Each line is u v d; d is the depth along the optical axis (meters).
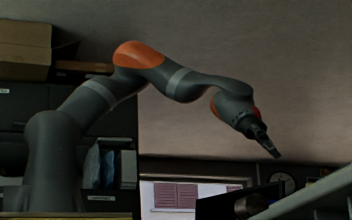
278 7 2.693
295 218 1.584
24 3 2.512
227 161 5.075
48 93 2.774
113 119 2.850
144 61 1.947
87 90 1.907
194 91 1.936
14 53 2.581
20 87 2.733
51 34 2.798
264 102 3.827
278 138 4.554
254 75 3.414
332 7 2.714
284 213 1.515
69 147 1.795
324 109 4.006
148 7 2.627
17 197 1.742
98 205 2.690
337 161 5.264
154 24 2.779
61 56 2.798
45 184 1.743
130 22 2.745
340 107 3.984
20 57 2.586
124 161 2.764
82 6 2.577
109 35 2.852
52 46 2.916
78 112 1.926
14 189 1.751
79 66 2.759
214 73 3.357
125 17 2.698
